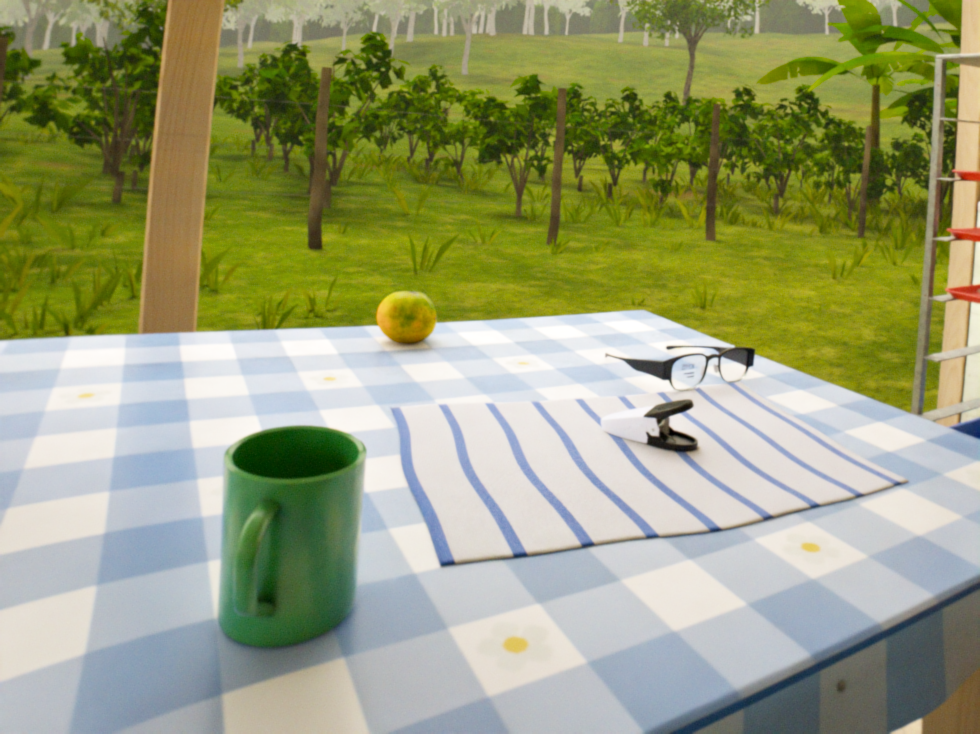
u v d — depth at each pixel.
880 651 0.444
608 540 0.535
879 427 0.800
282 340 0.942
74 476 0.545
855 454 0.720
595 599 0.462
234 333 0.946
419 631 0.415
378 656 0.391
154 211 1.209
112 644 0.383
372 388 0.810
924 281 2.144
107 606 0.410
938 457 0.721
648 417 0.720
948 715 0.630
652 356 1.030
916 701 0.455
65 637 0.386
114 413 0.662
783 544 0.546
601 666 0.399
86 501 0.513
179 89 1.235
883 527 0.577
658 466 0.673
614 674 0.394
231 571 0.394
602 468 0.661
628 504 0.595
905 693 0.451
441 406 0.775
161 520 0.500
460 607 0.442
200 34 1.254
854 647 0.434
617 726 0.357
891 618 0.458
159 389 0.731
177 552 0.466
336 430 0.468
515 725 0.352
